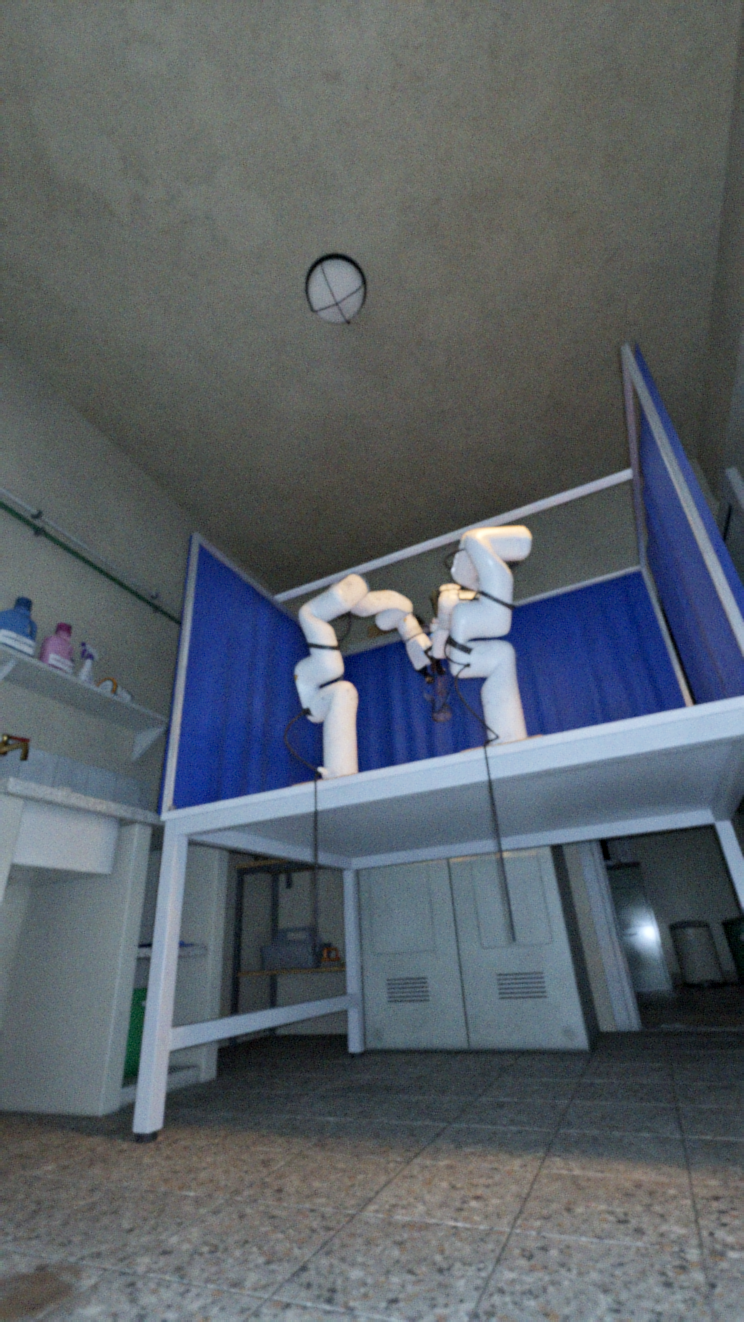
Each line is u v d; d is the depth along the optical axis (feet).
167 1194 3.316
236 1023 5.417
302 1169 3.569
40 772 7.119
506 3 5.499
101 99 5.939
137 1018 6.192
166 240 7.129
